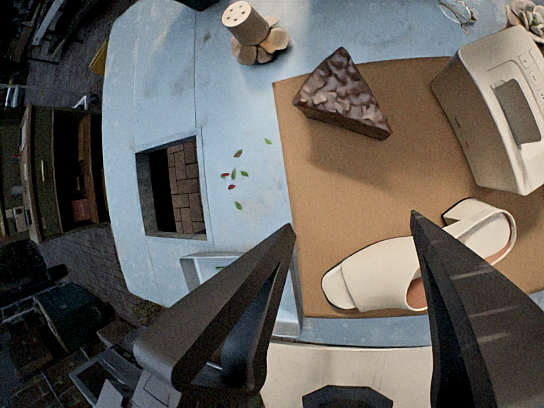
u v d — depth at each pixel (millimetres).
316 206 284
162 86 342
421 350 274
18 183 914
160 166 564
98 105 1809
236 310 63
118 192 437
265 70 274
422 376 278
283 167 291
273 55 266
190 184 1471
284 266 92
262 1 251
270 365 388
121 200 436
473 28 157
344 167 263
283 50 260
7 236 815
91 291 2687
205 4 271
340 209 274
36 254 4581
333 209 277
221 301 60
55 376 1319
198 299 63
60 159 1263
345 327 299
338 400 332
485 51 108
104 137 433
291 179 290
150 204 437
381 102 232
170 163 1510
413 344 264
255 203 314
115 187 439
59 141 1235
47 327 2159
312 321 317
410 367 285
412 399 290
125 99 385
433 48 190
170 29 316
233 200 326
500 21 133
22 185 905
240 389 63
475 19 143
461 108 164
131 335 1775
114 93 399
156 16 324
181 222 1566
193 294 66
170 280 417
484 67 112
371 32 215
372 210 260
